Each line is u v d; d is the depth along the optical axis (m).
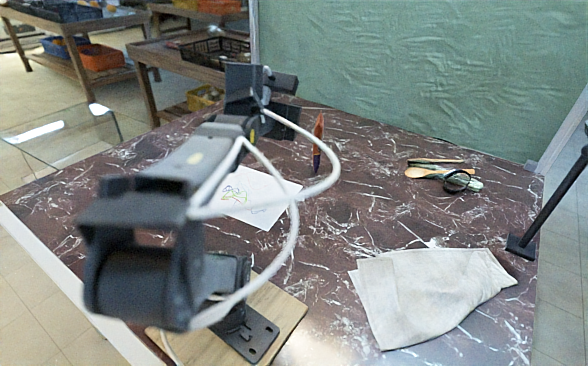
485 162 1.064
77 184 0.908
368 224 0.810
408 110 1.197
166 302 0.240
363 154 1.083
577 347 1.353
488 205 0.884
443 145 1.149
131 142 1.105
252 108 0.524
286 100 1.440
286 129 0.622
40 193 0.872
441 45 1.030
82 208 0.829
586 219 2.010
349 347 0.560
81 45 3.809
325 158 1.056
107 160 1.011
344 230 0.791
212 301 0.527
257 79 0.500
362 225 0.807
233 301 0.292
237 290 0.465
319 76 1.358
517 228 0.814
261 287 0.640
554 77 0.905
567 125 0.912
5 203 0.836
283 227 0.793
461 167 1.035
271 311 0.599
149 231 0.770
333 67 1.297
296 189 0.918
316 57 1.321
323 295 0.642
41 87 3.513
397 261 0.714
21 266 1.606
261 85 0.513
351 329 0.587
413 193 0.918
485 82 1.007
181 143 1.109
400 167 1.025
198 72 1.951
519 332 0.591
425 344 0.568
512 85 0.972
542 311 1.485
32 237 0.748
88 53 3.839
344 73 1.275
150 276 0.245
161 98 3.361
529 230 0.718
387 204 0.876
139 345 0.556
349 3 1.131
